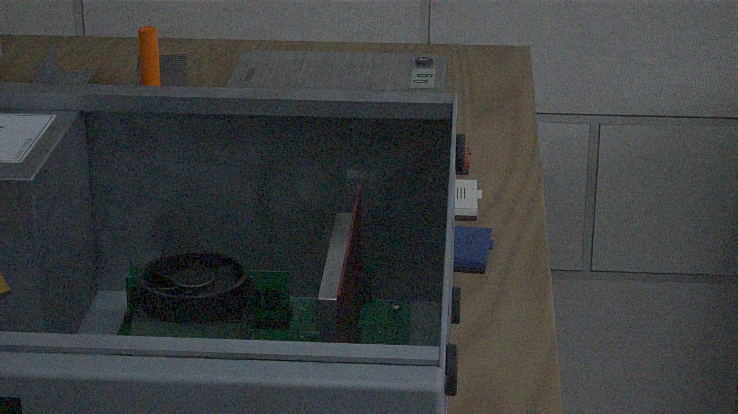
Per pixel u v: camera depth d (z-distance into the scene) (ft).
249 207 3.726
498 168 4.624
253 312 3.503
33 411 2.391
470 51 5.673
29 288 3.316
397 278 3.772
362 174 3.515
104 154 3.698
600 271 6.222
